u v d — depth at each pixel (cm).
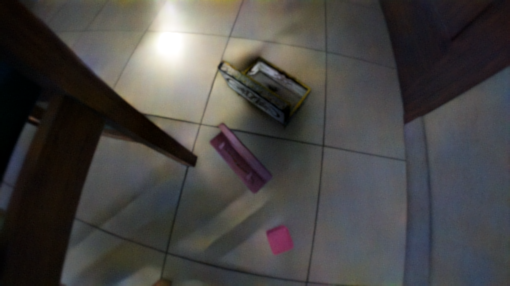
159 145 34.5
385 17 79.3
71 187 17.3
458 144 38.2
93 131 19.9
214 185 54.2
